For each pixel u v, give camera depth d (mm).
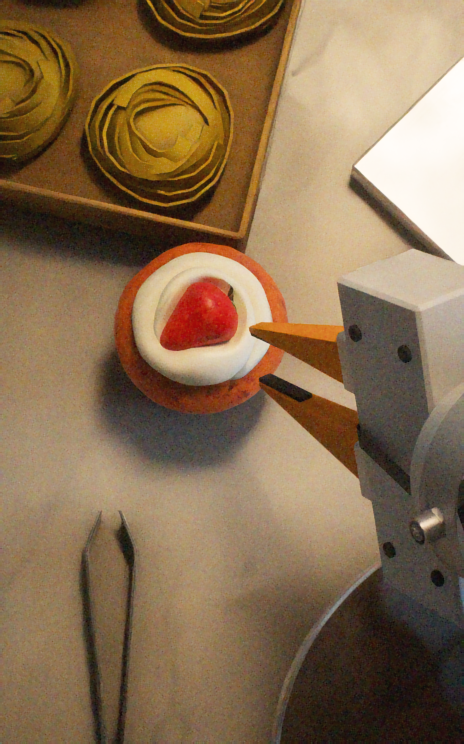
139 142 778
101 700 751
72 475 781
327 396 786
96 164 800
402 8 815
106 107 791
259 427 784
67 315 793
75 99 798
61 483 780
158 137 780
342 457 659
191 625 770
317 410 675
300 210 800
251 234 798
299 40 813
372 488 625
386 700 673
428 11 814
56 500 779
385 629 678
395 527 620
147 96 782
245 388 736
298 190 801
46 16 811
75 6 812
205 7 787
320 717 674
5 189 767
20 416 785
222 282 726
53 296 794
